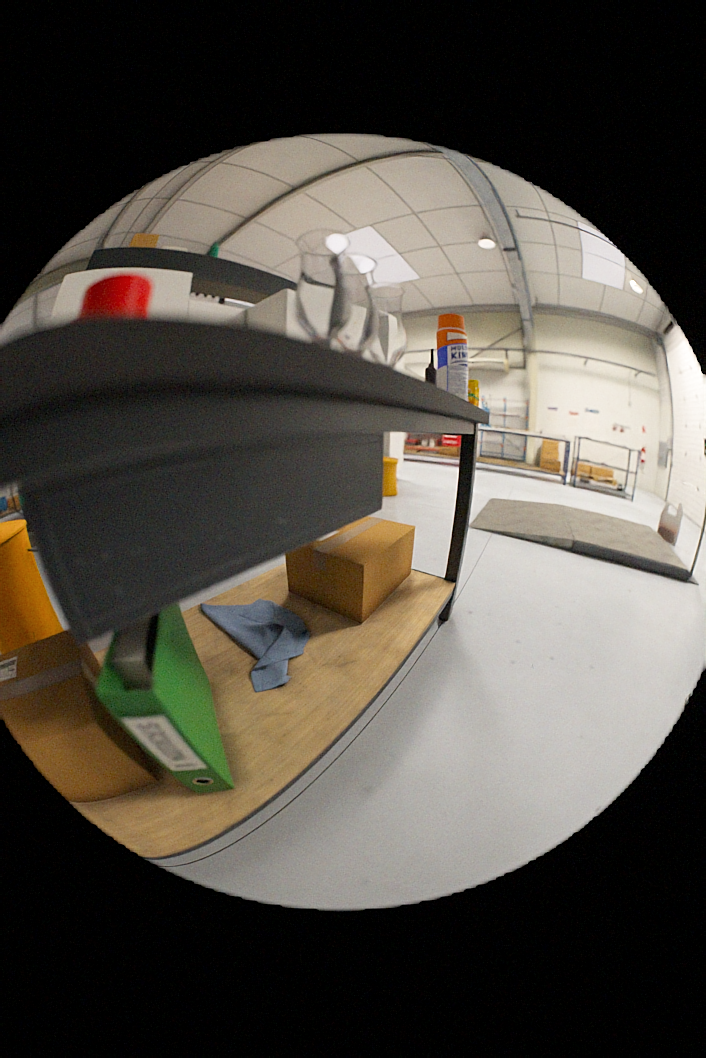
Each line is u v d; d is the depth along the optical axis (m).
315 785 0.466
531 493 3.279
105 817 0.123
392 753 0.550
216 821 0.239
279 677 0.582
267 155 0.970
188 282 1.572
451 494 3.111
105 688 0.203
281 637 0.707
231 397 0.183
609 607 0.953
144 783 0.258
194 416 0.165
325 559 0.796
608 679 0.583
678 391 2.106
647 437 3.981
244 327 0.141
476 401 0.794
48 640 0.316
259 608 0.845
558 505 2.423
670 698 0.293
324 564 0.804
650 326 2.247
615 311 2.897
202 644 0.677
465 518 0.903
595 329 3.978
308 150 0.970
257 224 2.934
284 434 0.232
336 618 0.815
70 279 0.717
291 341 0.171
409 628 0.761
